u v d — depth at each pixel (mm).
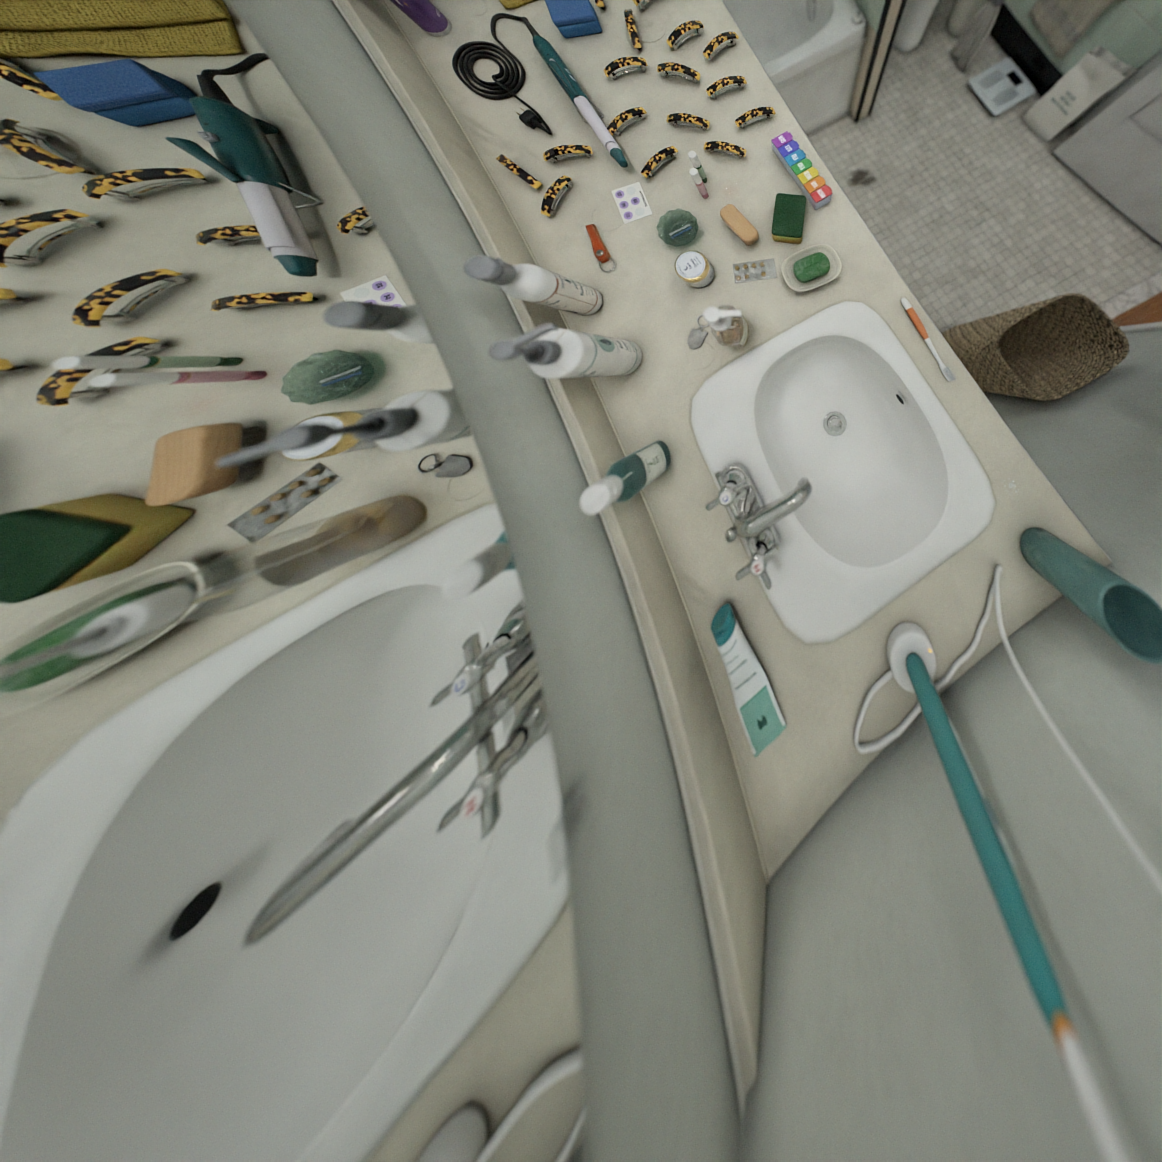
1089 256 1470
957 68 1681
